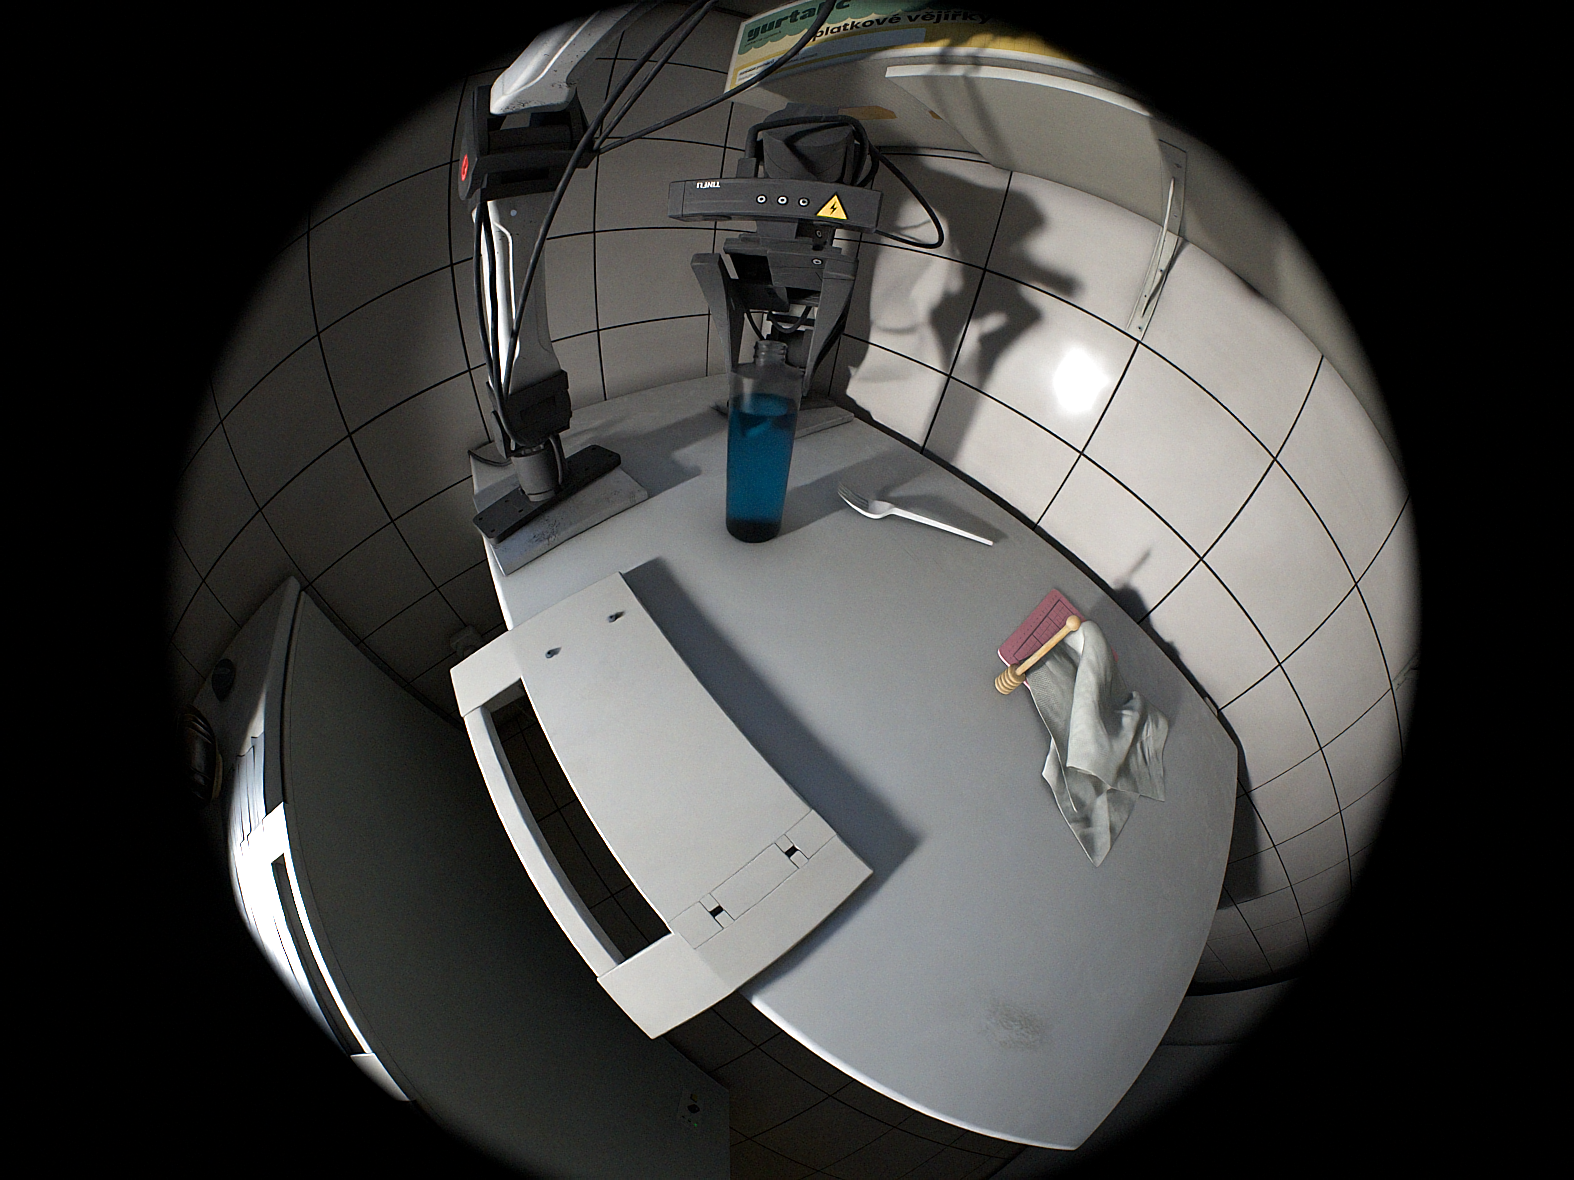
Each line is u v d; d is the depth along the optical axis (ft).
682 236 1.471
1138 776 0.839
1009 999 0.450
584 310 1.495
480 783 2.408
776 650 1.008
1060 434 1.384
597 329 1.647
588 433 1.655
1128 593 1.439
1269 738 0.784
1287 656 0.671
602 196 0.974
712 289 0.649
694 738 0.797
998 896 0.638
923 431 1.979
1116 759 0.790
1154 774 0.845
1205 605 1.077
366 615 1.449
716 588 1.114
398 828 1.034
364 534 1.223
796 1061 1.590
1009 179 0.702
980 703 0.980
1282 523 0.583
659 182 1.073
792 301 0.812
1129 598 1.444
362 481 1.063
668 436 1.679
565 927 0.485
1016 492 1.733
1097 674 0.943
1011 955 0.533
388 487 1.235
